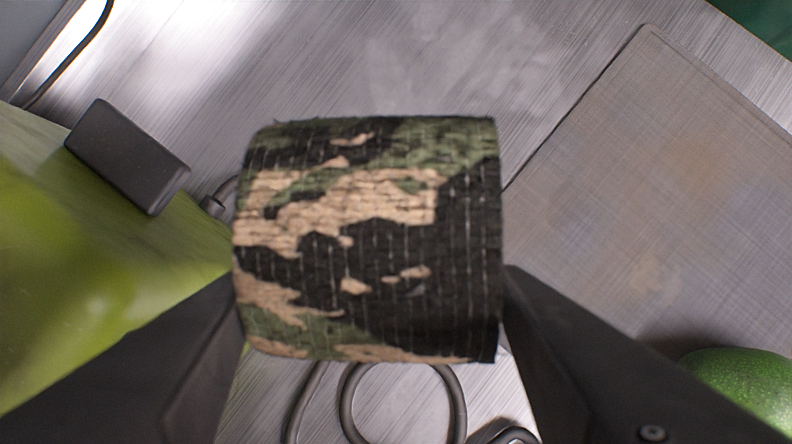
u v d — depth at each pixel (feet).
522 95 1.521
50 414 0.251
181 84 1.577
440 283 0.371
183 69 1.581
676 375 0.289
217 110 1.564
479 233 0.367
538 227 1.477
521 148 1.509
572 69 1.520
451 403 1.459
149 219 0.948
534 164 1.493
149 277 0.724
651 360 0.306
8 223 0.649
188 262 0.887
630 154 1.481
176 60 1.584
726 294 1.435
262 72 1.567
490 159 0.384
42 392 0.271
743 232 1.447
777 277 1.431
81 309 0.637
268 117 1.554
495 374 1.460
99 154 0.964
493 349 0.399
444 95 1.533
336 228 0.373
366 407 1.470
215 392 0.339
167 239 0.913
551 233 1.474
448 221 0.368
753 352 1.280
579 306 0.384
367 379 1.476
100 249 0.674
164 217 1.041
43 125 1.008
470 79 1.533
